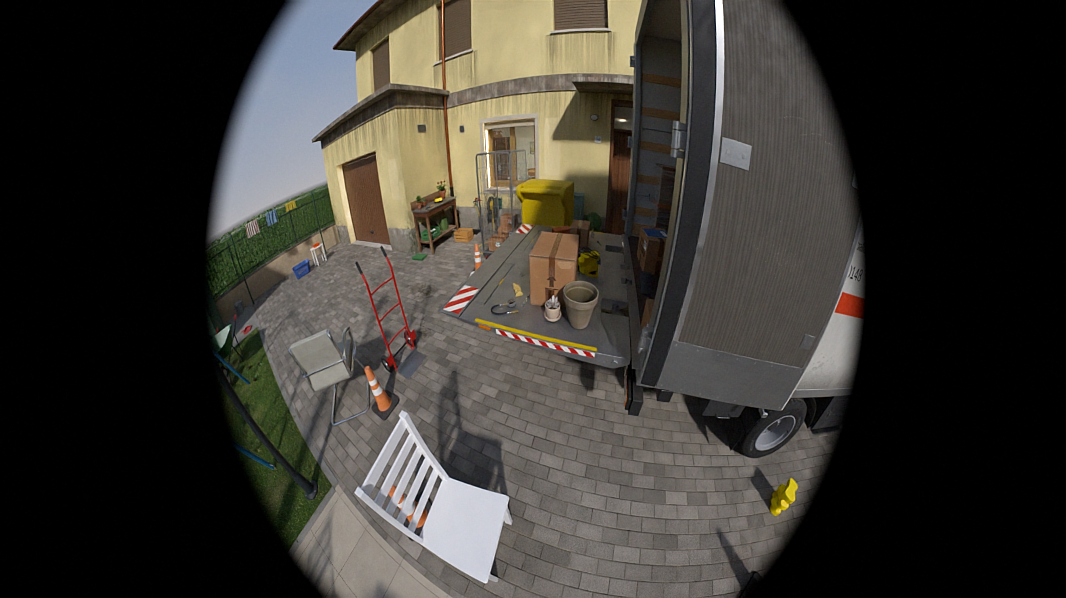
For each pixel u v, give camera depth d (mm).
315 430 1475
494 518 943
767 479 1009
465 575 921
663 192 2222
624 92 3584
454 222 6155
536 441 1754
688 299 871
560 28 3697
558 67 3969
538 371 2374
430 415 1901
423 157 4708
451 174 5673
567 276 1615
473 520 924
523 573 962
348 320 2957
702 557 814
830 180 376
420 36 4403
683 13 556
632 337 1449
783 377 710
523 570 978
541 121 4538
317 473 1164
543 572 967
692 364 959
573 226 2608
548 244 1773
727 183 644
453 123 5162
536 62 4051
